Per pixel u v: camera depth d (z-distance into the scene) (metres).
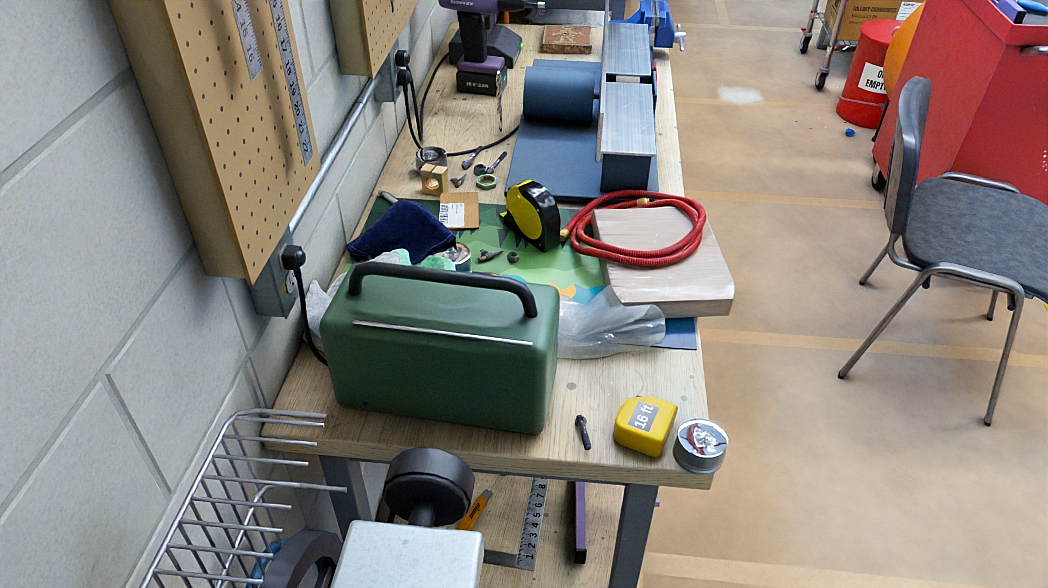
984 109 2.271
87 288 0.641
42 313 0.589
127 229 0.691
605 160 1.385
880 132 3.015
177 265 0.785
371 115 1.433
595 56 1.960
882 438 2.130
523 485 1.717
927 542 1.883
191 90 0.675
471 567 0.619
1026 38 2.112
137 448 0.736
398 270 0.935
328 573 0.815
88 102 0.628
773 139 3.428
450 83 1.833
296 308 1.122
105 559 0.694
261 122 0.821
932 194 2.238
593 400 1.063
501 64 1.759
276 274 0.937
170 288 0.771
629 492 1.096
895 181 1.933
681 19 4.534
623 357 1.128
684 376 1.099
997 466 2.060
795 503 1.967
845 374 2.287
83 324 0.639
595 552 1.591
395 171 1.524
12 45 0.539
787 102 3.709
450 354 0.926
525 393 0.949
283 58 0.816
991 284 1.955
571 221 1.365
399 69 1.449
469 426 1.026
